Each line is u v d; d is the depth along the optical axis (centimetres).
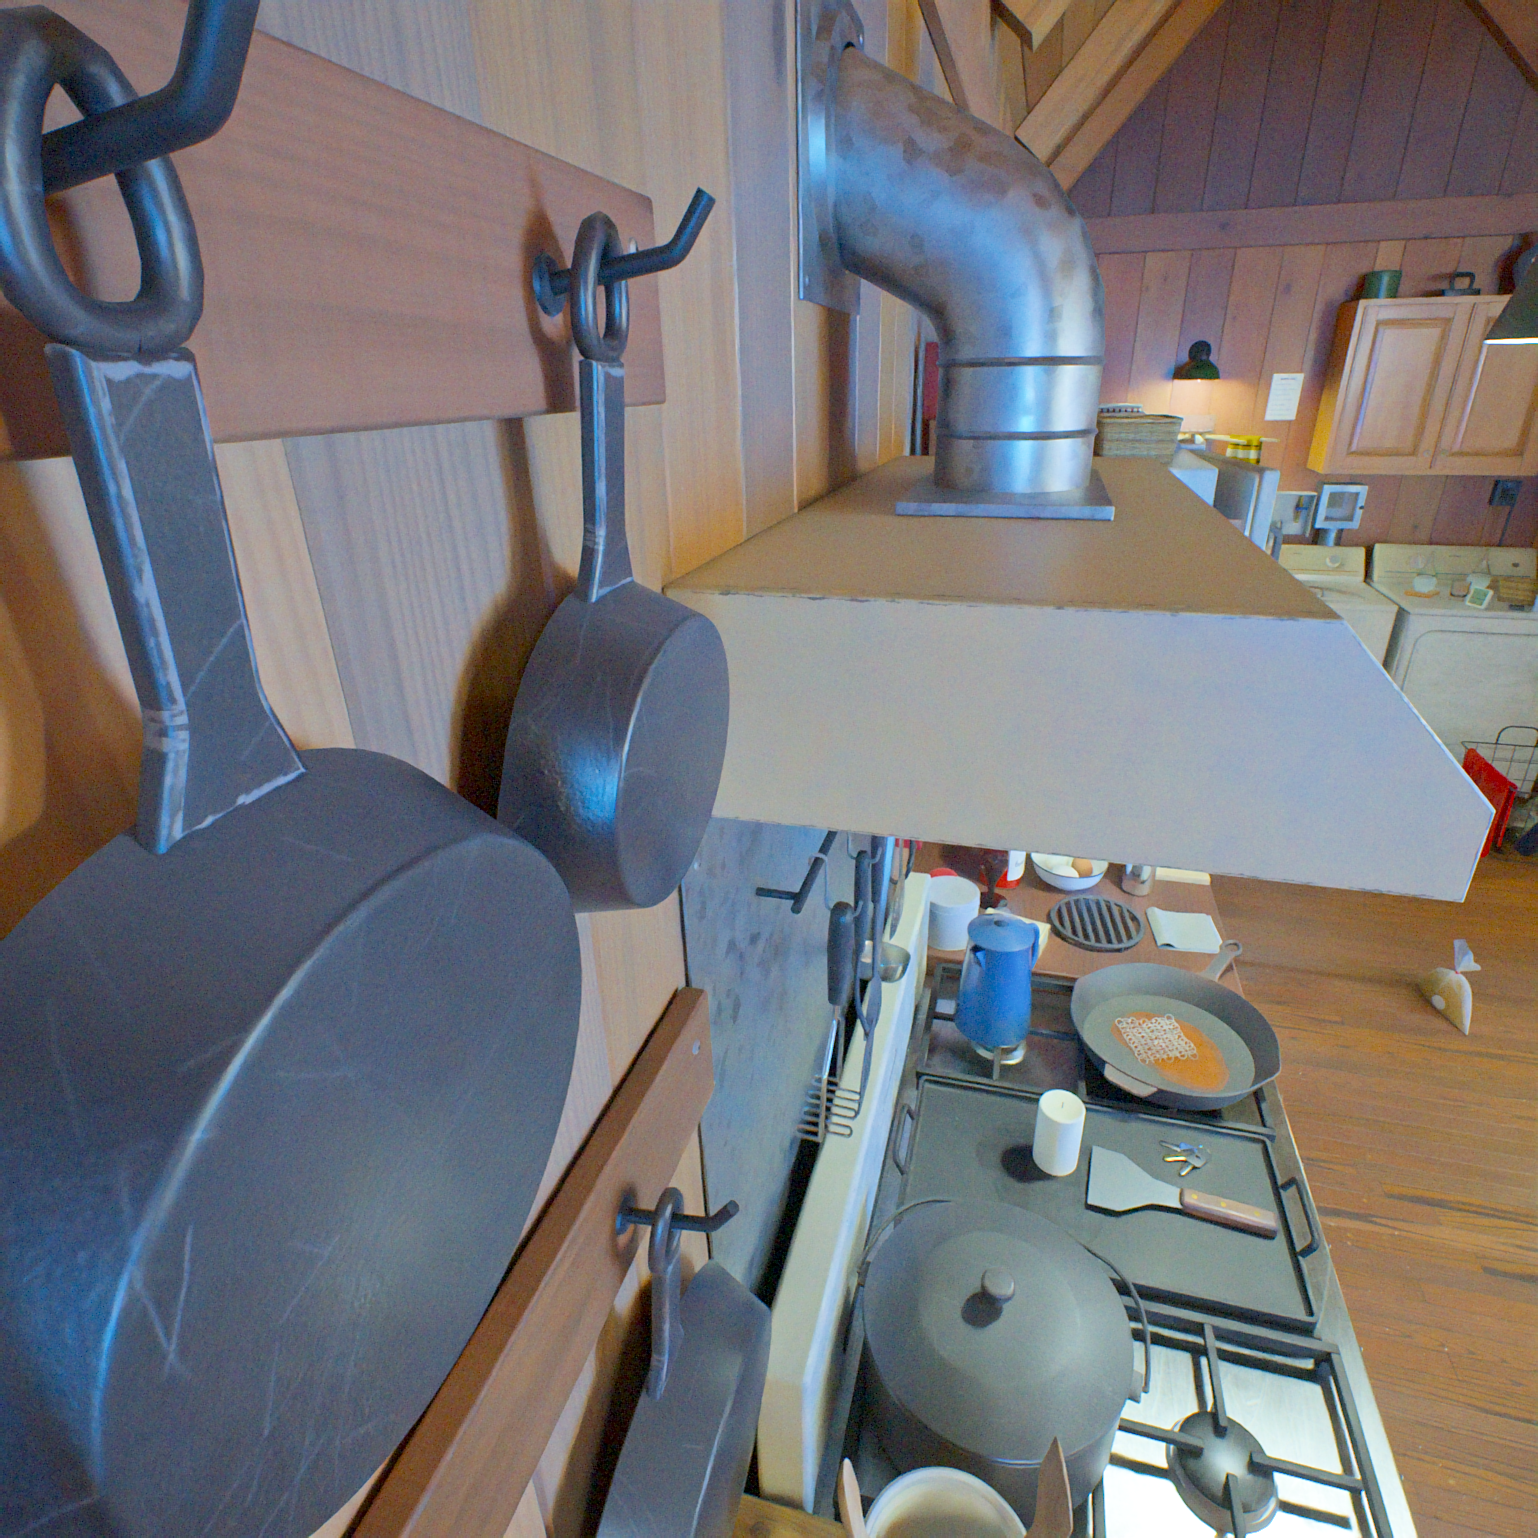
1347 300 425.6
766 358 66.4
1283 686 44.6
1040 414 76.5
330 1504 21.9
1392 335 401.0
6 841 19.1
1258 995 293.5
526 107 34.5
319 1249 19.7
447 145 27.1
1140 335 453.7
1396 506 454.5
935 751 51.0
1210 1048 141.6
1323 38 390.5
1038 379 75.3
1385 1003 288.8
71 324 14.8
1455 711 408.9
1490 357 395.0
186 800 18.4
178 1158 15.6
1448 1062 264.0
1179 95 411.2
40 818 19.7
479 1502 36.6
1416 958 310.4
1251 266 430.0
